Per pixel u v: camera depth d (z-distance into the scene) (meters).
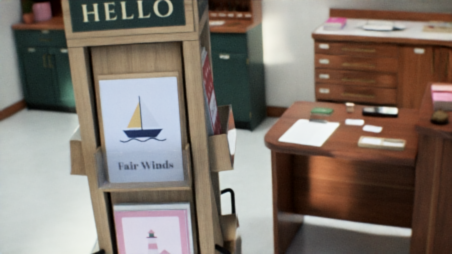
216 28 4.904
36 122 5.712
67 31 0.957
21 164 4.795
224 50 4.969
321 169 3.328
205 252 1.094
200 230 1.078
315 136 2.964
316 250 3.417
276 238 3.260
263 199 4.030
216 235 1.199
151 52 0.987
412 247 2.852
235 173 4.426
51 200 4.180
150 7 0.937
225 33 4.911
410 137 2.891
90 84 1.004
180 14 0.939
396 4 4.691
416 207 2.771
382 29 4.366
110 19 0.947
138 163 1.027
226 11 5.165
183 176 1.029
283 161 3.214
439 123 2.584
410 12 4.651
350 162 3.246
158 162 1.024
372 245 3.420
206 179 1.041
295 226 3.561
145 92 0.994
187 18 0.942
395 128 3.010
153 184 1.022
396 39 4.219
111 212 1.140
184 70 1.003
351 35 4.337
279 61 5.251
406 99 4.365
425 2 4.596
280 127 3.115
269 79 5.348
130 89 0.994
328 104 3.397
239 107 5.111
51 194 4.267
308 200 3.428
